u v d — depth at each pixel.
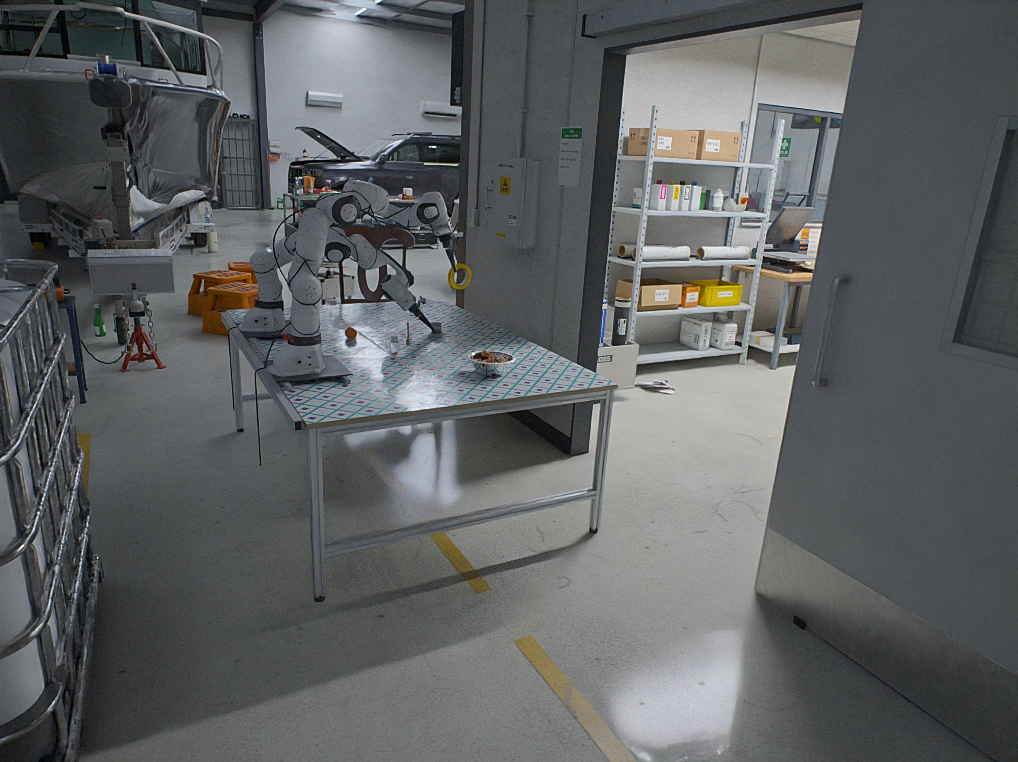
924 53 2.010
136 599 2.541
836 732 2.120
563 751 1.994
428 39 19.031
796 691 2.279
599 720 2.111
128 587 2.606
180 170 7.423
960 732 2.118
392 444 4.016
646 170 5.032
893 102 2.103
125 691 2.117
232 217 15.619
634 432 4.411
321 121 18.348
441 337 3.555
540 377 2.996
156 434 3.964
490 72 4.372
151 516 3.103
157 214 8.006
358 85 18.522
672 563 2.975
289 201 18.556
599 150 3.497
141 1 7.667
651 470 3.874
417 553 2.938
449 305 4.322
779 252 6.213
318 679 2.210
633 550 3.058
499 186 4.187
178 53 9.942
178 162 7.312
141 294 4.544
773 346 5.957
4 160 7.391
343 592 2.651
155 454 3.713
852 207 2.255
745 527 3.312
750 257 6.342
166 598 2.556
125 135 6.289
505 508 2.895
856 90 2.203
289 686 2.175
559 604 2.655
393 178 14.956
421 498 3.408
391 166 14.893
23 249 9.836
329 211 2.683
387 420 2.499
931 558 2.144
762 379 5.706
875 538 2.303
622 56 3.403
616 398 5.033
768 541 2.705
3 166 7.621
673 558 3.013
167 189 7.450
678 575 2.890
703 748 2.033
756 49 5.681
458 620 2.530
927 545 2.151
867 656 2.373
